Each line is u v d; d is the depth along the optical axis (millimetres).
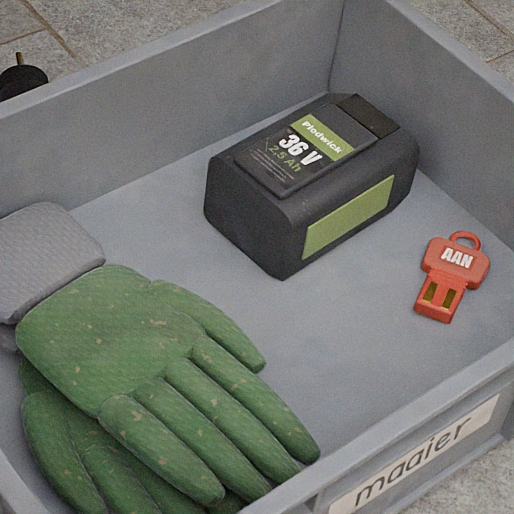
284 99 920
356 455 621
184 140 876
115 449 712
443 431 696
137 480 700
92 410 706
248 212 806
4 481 595
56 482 697
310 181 798
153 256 828
